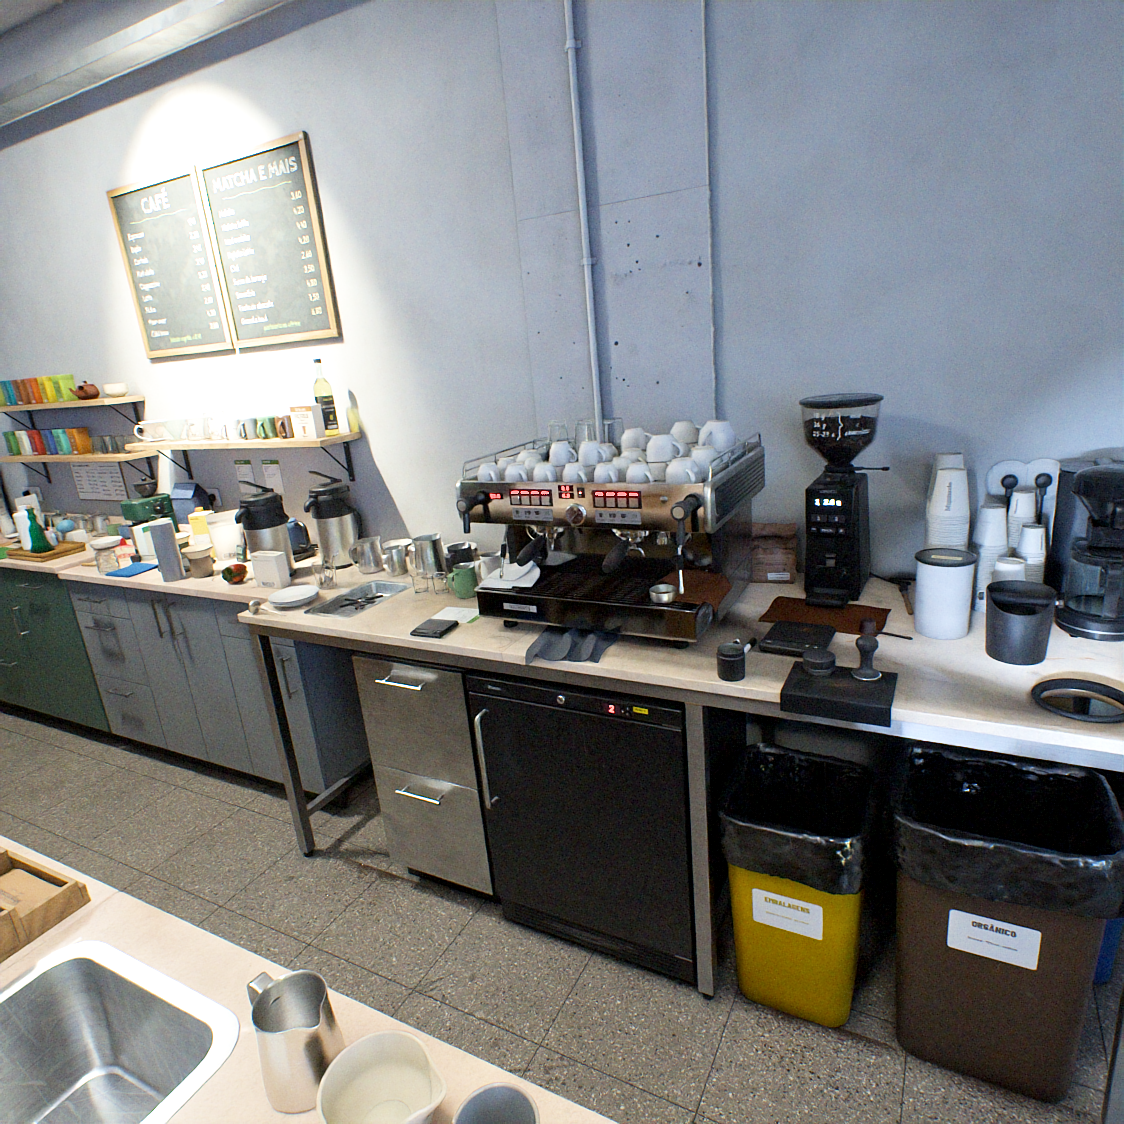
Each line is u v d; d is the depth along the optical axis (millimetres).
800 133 1864
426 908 2256
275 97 2586
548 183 2199
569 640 1780
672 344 2166
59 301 3524
